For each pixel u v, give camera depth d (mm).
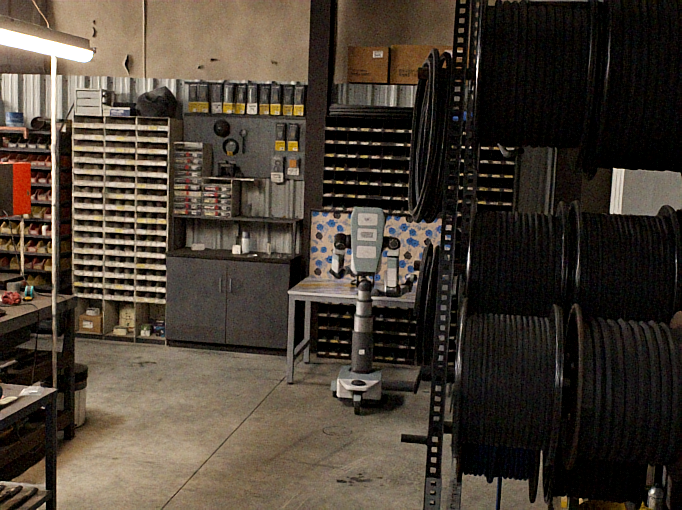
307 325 7319
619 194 6652
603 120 2081
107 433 5444
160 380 6686
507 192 7417
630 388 1984
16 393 3563
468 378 2061
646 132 2120
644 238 2387
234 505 4443
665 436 1984
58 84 8099
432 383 2173
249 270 7493
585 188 7499
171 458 5062
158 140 7600
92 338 7954
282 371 7093
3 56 8141
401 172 7259
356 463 5100
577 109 2170
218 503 4459
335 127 7314
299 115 7649
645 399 1977
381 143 7260
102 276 7849
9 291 4973
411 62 7448
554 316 2121
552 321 2174
